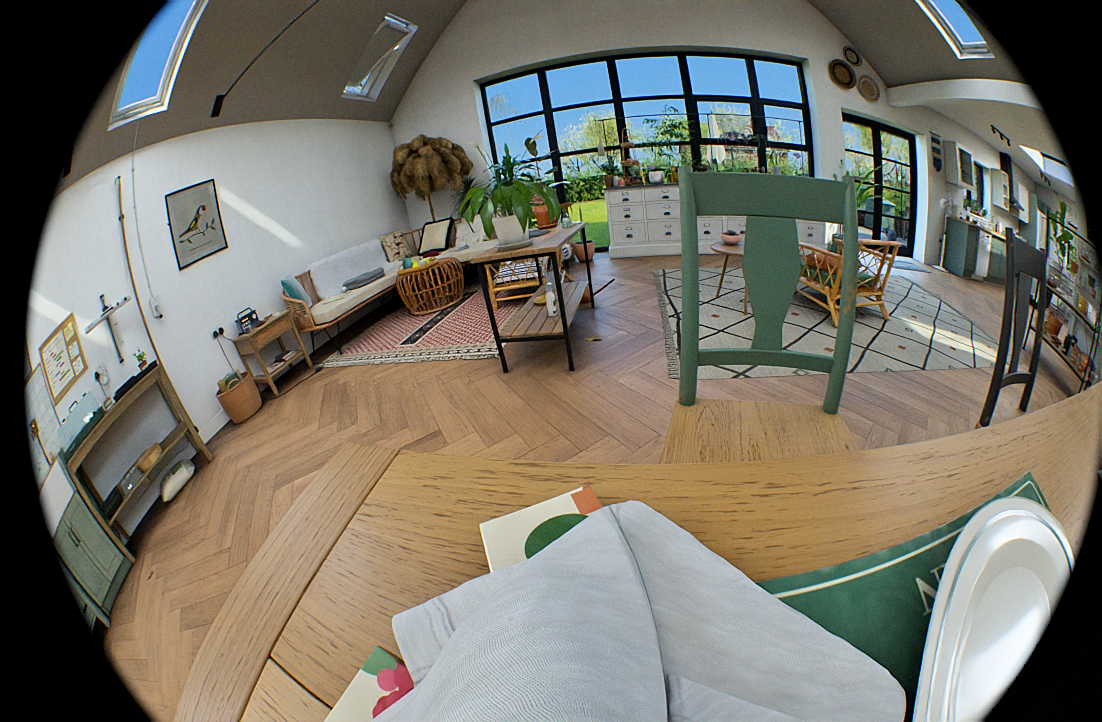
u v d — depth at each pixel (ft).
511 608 0.208
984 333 4.200
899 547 0.301
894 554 0.296
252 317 6.777
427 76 10.699
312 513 0.580
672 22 8.084
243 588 0.376
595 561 0.313
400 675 0.274
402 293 10.154
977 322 4.745
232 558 2.649
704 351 2.113
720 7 7.094
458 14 8.795
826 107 8.306
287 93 5.836
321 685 0.256
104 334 2.098
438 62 10.283
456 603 0.343
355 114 9.699
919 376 3.842
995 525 0.171
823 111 8.464
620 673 0.166
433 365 6.943
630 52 9.634
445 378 6.340
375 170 11.884
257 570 0.425
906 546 0.295
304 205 8.624
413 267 9.632
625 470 0.615
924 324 5.223
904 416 3.270
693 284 1.946
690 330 2.050
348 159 10.209
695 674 0.258
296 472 4.294
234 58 2.821
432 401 5.666
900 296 6.794
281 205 7.653
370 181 11.716
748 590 0.315
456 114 11.688
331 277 10.060
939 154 6.701
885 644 0.193
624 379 5.393
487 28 9.230
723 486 0.537
